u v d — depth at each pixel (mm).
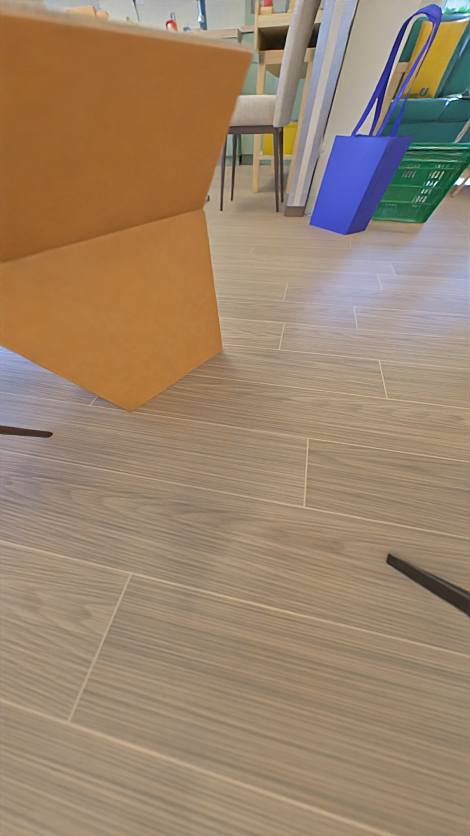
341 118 969
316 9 798
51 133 119
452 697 228
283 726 219
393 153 833
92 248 205
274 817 191
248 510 339
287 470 376
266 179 2034
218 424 434
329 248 982
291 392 480
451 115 1861
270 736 216
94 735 218
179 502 348
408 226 1149
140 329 317
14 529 329
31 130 114
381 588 281
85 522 333
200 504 345
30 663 247
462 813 191
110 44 104
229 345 582
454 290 737
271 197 1596
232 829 188
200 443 409
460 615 265
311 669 241
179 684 236
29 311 203
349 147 874
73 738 217
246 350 568
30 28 88
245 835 186
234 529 324
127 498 353
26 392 493
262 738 215
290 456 391
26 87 100
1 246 157
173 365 448
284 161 2556
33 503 350
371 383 492
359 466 378
